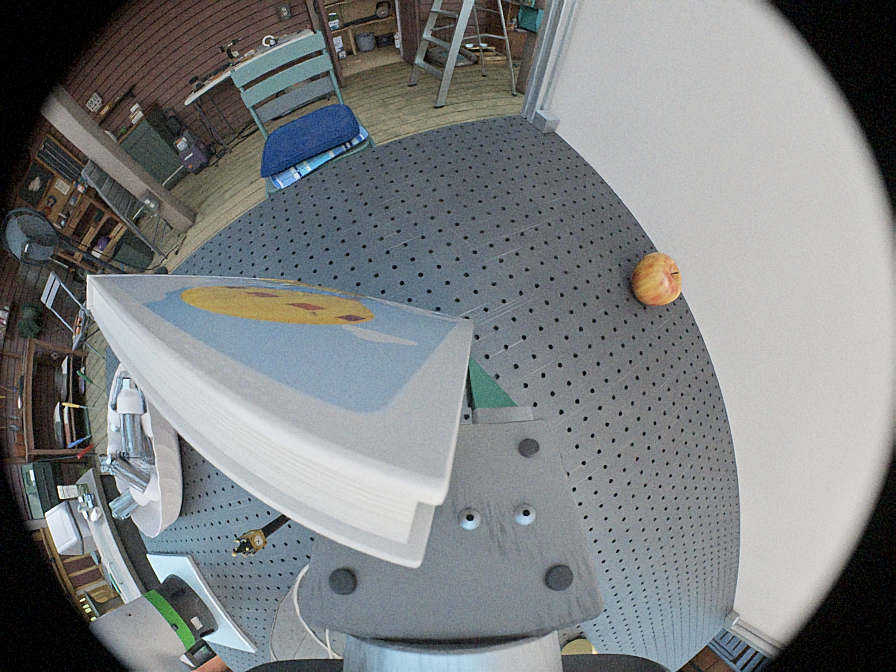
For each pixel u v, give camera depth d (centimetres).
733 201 15.6
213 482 22.8
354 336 7.8
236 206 126.4
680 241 26.9
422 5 117.2
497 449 6.5
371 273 30.2
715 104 10.3
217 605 15.0
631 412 26.2
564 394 26.9
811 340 9.1
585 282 30.2
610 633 16.4
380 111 147.9
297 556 21.2
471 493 5.4
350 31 158.7
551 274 30.4
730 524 19.6
